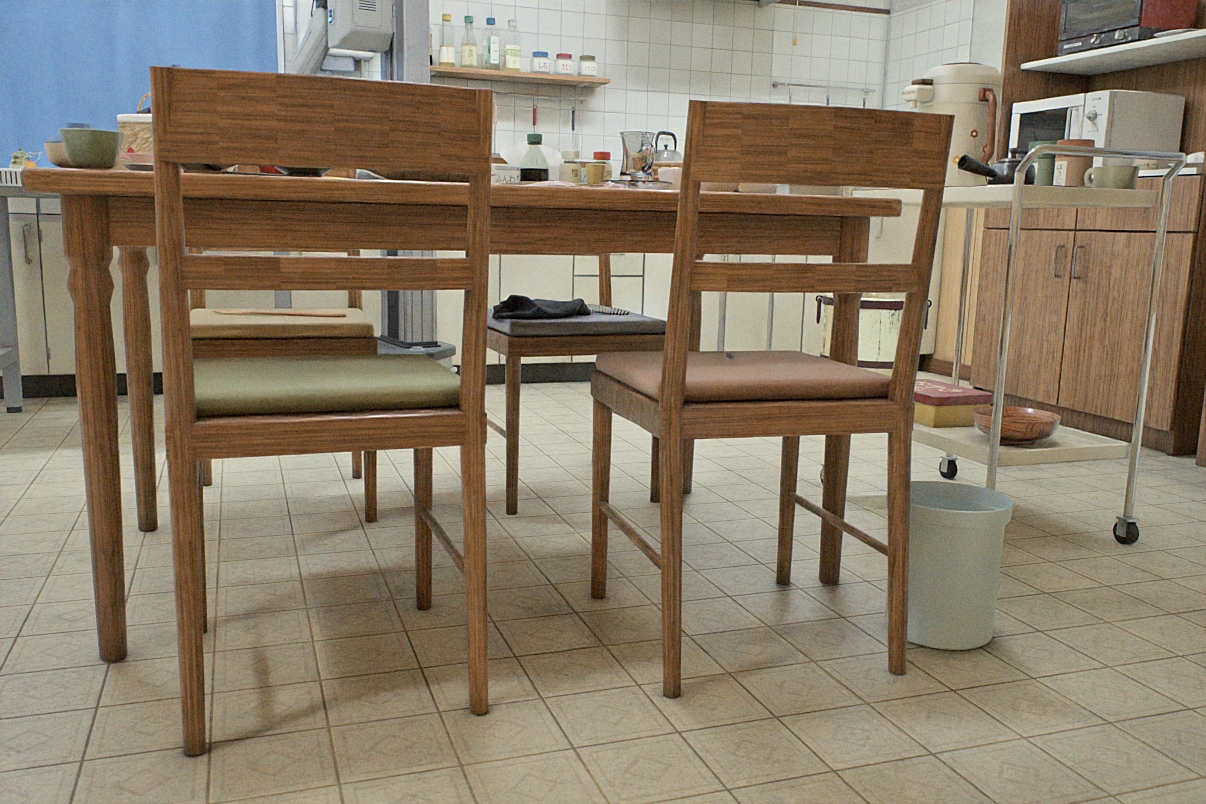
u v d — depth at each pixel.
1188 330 3.160
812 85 5.077
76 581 1.916
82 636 1.670
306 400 1.360
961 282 2.777
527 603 1.857
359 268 1.277
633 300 4.398
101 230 1.464
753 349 4.629
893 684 1.563
